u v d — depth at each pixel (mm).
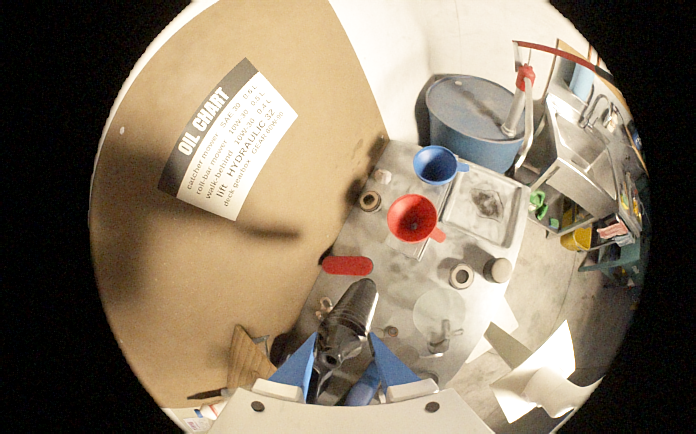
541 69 337
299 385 59
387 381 69
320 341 124
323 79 295
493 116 588
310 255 517
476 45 490
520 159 1000
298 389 54
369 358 457
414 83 683
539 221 925
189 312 188
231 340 301
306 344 107
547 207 856
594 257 675
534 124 705
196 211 189
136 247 82
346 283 556
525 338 835
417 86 723
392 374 75
